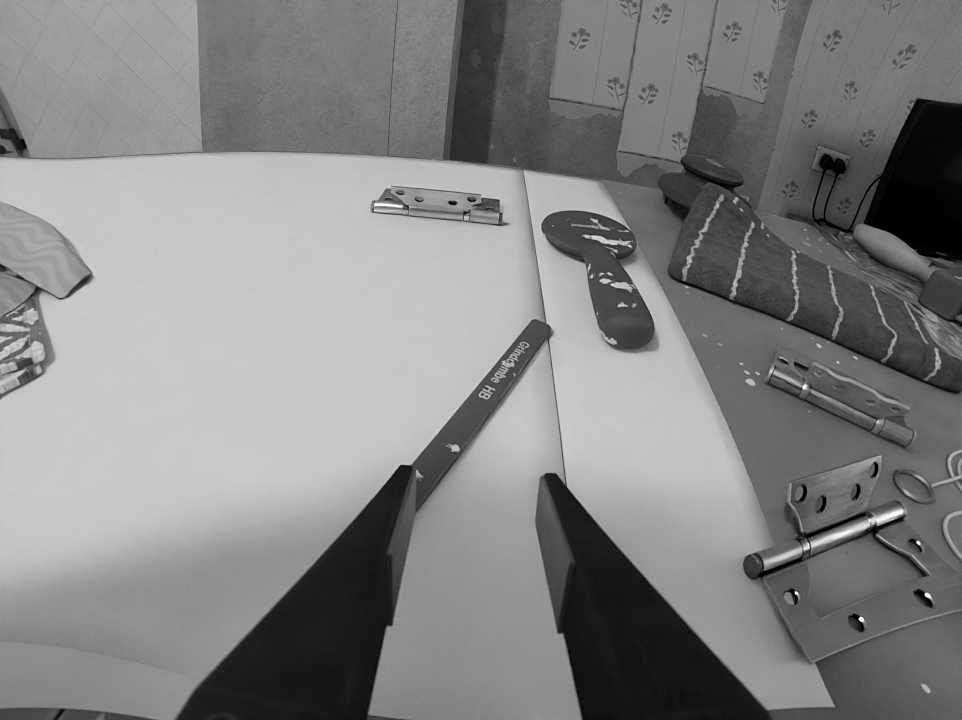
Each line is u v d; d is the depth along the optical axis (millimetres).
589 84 1432
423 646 146
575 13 1307
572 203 484
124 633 129
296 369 248
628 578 90
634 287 310
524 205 464
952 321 401
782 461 226
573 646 90
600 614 79
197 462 193
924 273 446
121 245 342
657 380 270
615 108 1469
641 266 385
